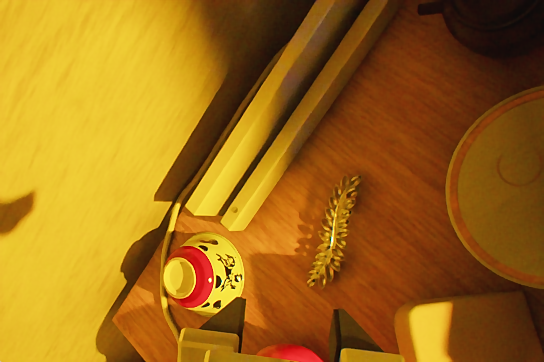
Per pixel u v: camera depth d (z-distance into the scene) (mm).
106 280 698
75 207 574
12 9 397
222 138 640
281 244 604
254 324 623
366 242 554
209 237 646
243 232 629
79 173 546
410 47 529
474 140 462
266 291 614
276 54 597
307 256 588
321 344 581
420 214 526
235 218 602
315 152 581
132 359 892
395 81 536
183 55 532
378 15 518
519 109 444
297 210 593
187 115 592
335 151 570
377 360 251
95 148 538
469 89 502
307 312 589
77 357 777
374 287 550
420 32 524
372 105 549
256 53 598
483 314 469
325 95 550
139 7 465
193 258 612
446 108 512
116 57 483
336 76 540
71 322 709
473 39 460
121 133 547
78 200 570
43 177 519
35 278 607
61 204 558
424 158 523
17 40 415
